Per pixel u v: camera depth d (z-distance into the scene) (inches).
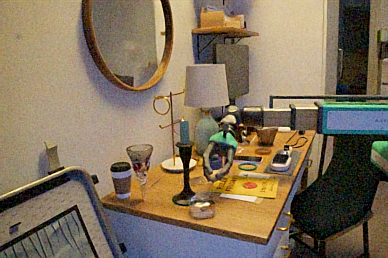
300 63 72.27
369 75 134.32
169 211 34.52
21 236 26.26
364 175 53.93
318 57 70.25
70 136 34.53
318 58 70.30
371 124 37.49
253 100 79.14
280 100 76.20
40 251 27.38
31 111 29.74
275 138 63.17
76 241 30.89
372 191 52.08
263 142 57.90
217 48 56.12
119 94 41.71
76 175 34.20
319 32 68.96
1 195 27.25
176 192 39.39
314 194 59.48
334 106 37.97
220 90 50.15
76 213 31.92
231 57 62.62
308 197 58.91
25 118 29.18
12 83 27.63
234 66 64.49
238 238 30.10
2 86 26.75
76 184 33.03
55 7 31.19
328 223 48.41
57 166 31.95
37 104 30.31
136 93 45.09
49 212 29.39
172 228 33.99
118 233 37.90
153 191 39.85
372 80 133.87
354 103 38.76
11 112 27.77
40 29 29.84
